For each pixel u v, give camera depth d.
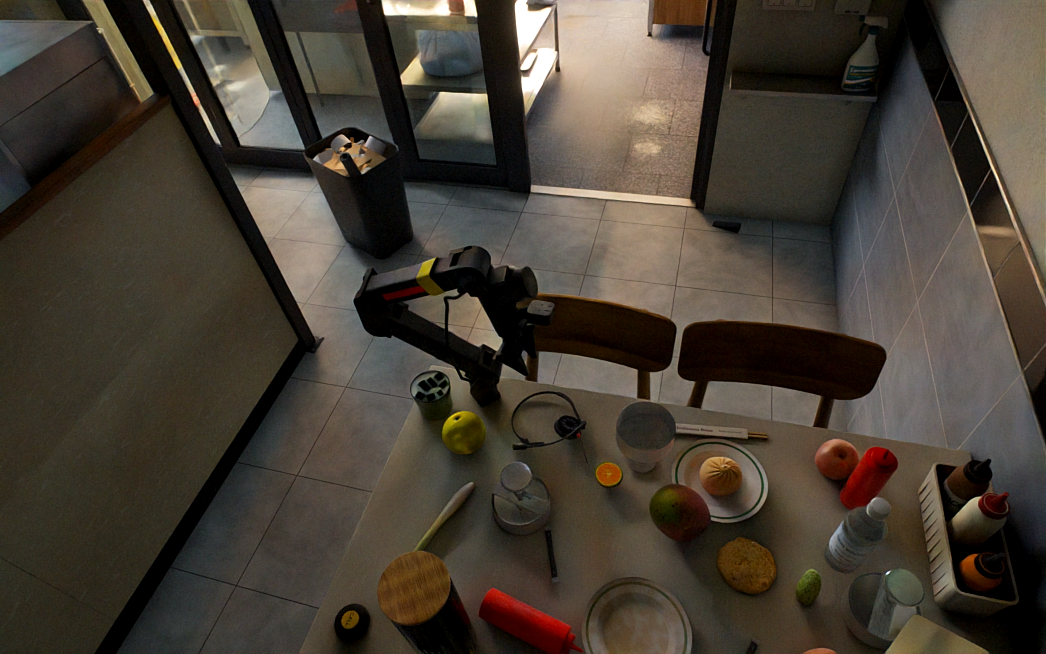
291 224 3.219
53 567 1.604
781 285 2.643
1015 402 1.139
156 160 1.741
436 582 0.887
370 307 1.224
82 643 1.721
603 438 1.363
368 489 2.151
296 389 2.477
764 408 2.239
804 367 1.505
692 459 1.298
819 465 1.234
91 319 1.615
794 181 2.757
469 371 1.369
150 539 1.913
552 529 1.233
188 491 2.045
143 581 1.913
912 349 1.671
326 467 2.224
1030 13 1.290
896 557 1.140
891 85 2.195
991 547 1.081
